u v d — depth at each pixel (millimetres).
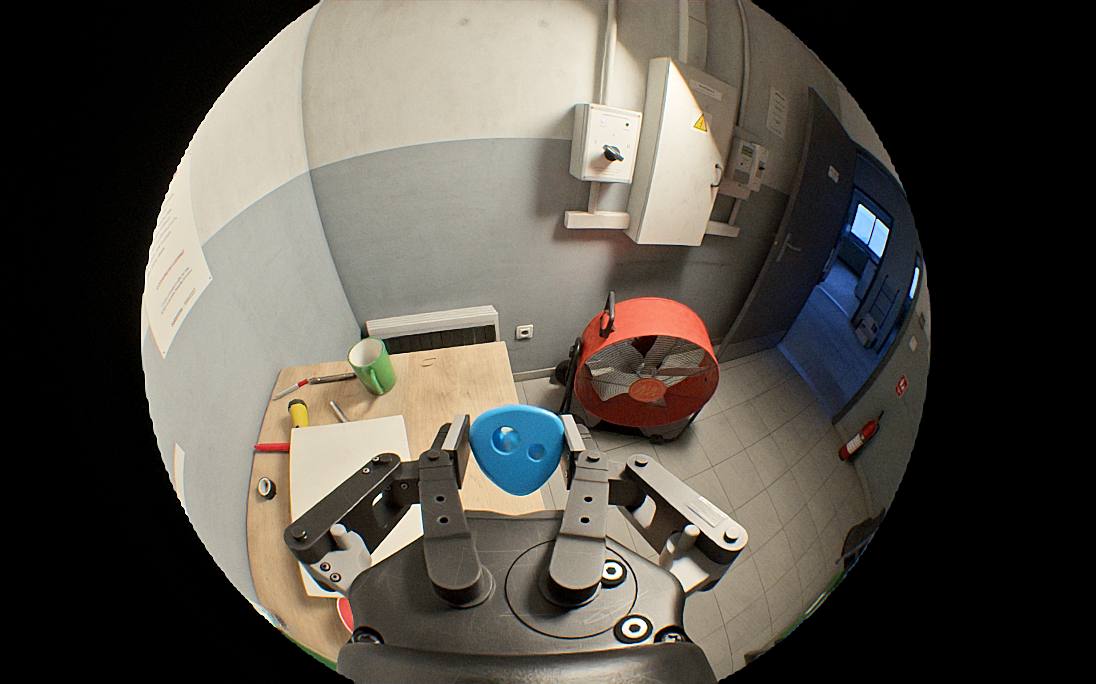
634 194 1006
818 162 790
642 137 856
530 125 789
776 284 1389
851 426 1150
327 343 849
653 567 51
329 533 52
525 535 65
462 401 540
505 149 831
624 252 1235
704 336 1028
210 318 293
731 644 437
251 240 427
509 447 129
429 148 765
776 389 1672
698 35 500
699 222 1041
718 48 563
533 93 710
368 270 1000
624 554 57
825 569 508
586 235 1136
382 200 838
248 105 228
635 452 1370
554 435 125
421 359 612
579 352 1250
